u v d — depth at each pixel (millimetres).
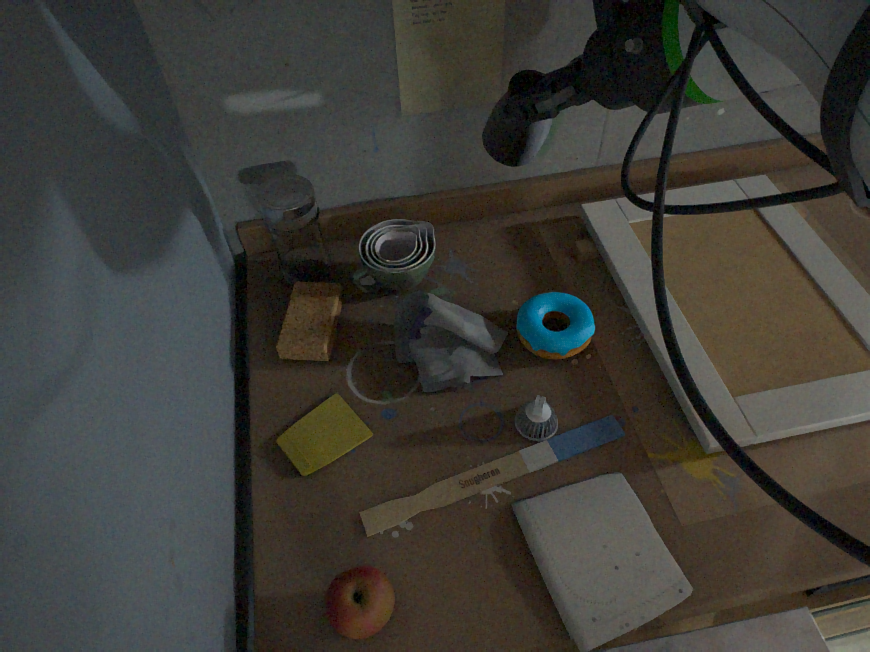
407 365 776
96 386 401
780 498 197
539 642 576
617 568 609
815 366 719
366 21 704
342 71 743
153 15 655
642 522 634
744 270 816
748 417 676
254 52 705
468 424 722
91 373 398
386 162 854
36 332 341
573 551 617
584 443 699
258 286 867
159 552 454
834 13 218
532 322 765
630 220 877
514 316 821
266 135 786
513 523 647
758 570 611
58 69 430
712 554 622
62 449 346
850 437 699
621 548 619
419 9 704
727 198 901
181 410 559
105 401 410
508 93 663
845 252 878
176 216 655
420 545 636
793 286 796
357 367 777
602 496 652
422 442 709
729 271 816
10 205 338
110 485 396
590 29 767
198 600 516
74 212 415
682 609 591
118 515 400
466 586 609
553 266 877
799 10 238
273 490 677
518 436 710
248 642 638
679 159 940
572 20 754
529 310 777
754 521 642
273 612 599
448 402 741
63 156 413
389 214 901
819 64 230
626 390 745
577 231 919
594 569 608
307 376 770
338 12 691
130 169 539
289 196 761
